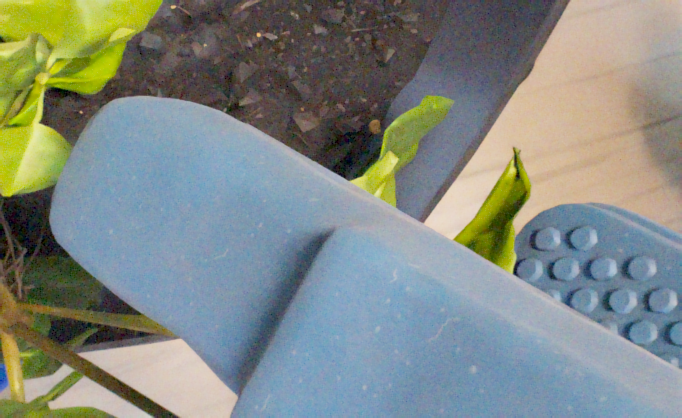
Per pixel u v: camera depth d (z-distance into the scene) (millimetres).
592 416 77
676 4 613
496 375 82
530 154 546
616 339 88
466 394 84
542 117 559
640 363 84
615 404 76
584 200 538
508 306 89
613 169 550
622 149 557
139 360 462
